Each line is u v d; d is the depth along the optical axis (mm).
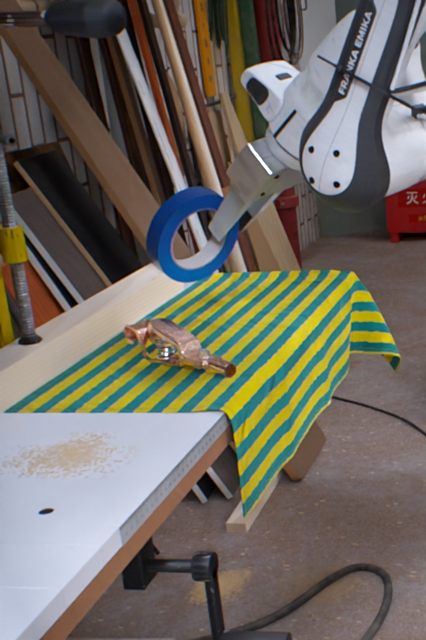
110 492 859
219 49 4034
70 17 702
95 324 1263
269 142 1191
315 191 1056
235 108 4213
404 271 4660
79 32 708
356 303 1584
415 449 2709
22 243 1122
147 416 1027
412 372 3307
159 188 2756
